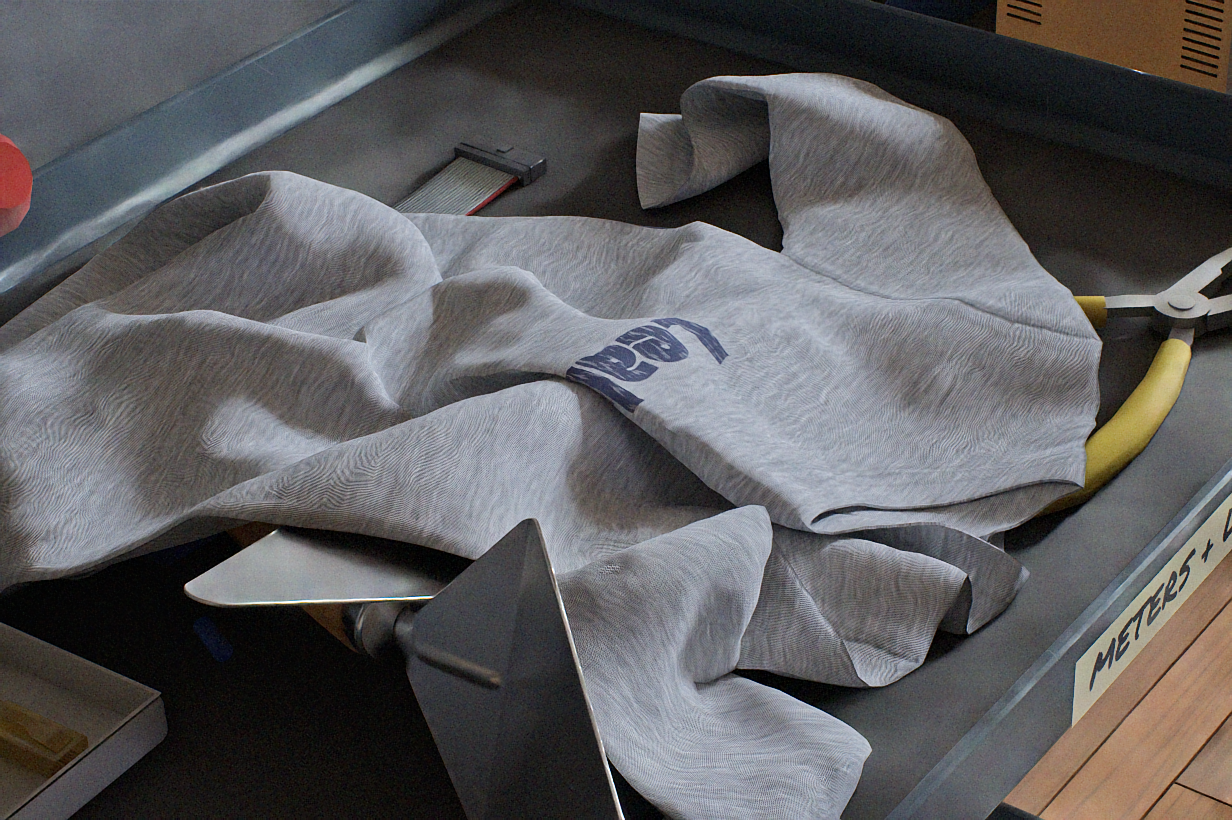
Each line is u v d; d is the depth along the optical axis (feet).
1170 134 2.865
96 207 2.838
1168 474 2.389
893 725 2.112
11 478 2.261
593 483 2.243
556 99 3.061
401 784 2.074
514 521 2.137
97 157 2.817
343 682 2.182
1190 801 6.071
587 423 2.251
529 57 3.156
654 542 2.023
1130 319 2.613
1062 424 2.438
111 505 2.249
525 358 2.321
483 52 3.172
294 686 2.180
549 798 1.846
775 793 1.938
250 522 2.209
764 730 2.023
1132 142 2.896
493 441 2.168
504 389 2.245
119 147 2.839
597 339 2.334
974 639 2.200
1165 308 2.573
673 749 1.979
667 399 2.274
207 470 2.262
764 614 2.107
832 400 2.446
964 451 2.416
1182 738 6.255
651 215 2.823
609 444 2.264
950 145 2.867
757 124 2.917
